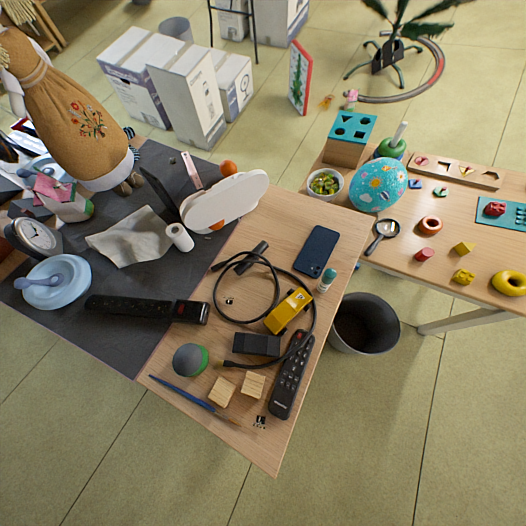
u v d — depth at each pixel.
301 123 1.871
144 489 1.029
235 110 1.915
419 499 0.959
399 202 0.912
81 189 0.730
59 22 2.687
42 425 1.157
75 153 0.536
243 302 0.548
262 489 0.996
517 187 0.895
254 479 1.010
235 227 0.636
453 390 1.087
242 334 0.488
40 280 0.547
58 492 1.054
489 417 1.044
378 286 1.295
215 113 1.732
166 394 0.483
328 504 0.967
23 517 1.035
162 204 0.687
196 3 2.683
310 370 0.479
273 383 0.475
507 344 1.147
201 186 0.693
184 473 1.036
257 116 1.945
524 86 1.794
